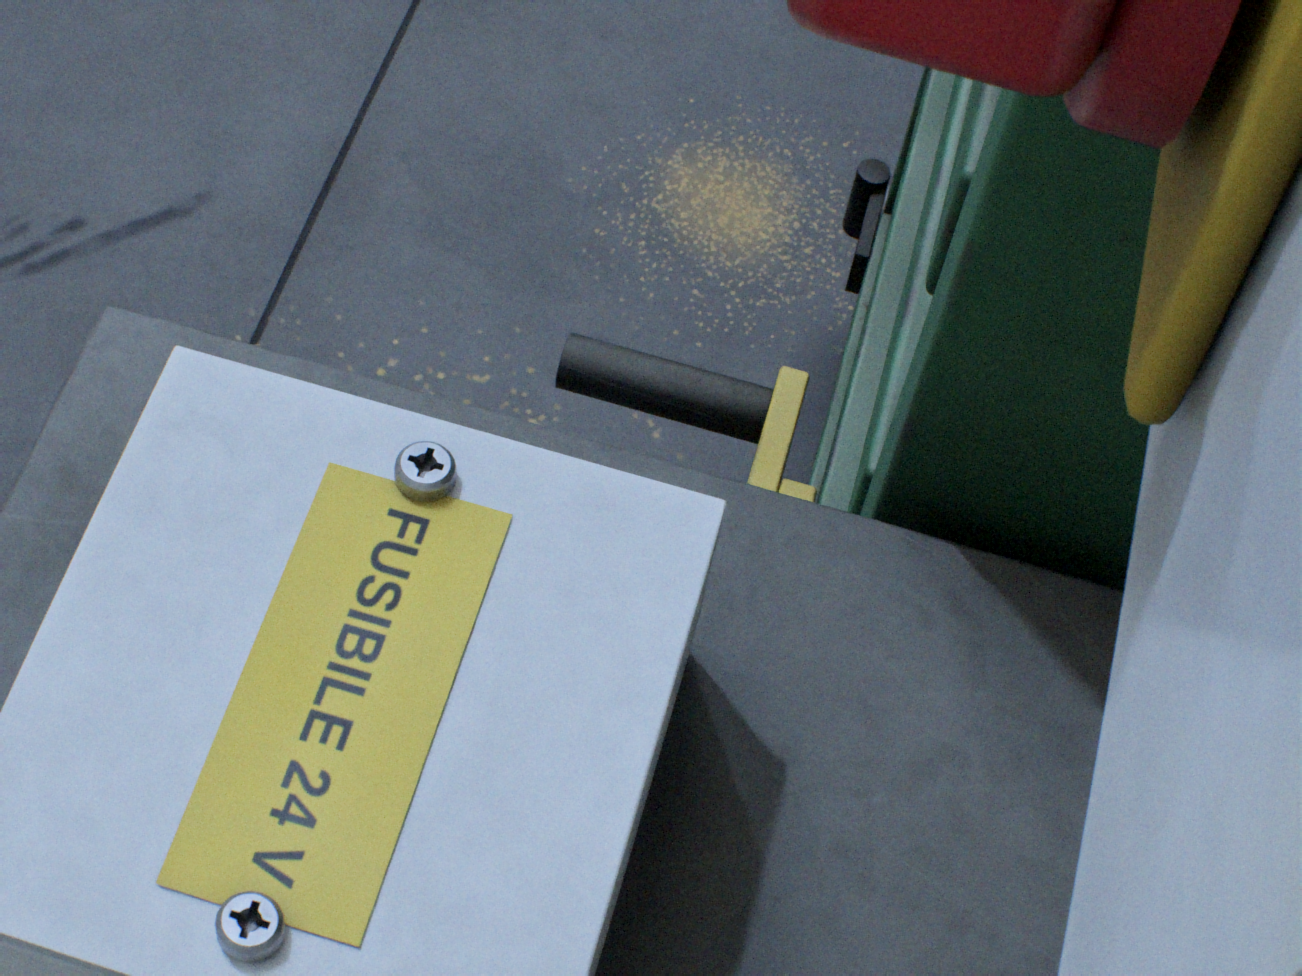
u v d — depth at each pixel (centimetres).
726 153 181.8
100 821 35.6
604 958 40.7
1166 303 17.5
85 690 36.9
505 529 39.5
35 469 45.1
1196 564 16.1
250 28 183.9
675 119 183.3
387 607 38.4
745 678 44.3
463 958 35.1
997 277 41.7
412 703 37.4
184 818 35.8
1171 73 16.5
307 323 167.6
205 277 169.0
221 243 170.9
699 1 191.4
